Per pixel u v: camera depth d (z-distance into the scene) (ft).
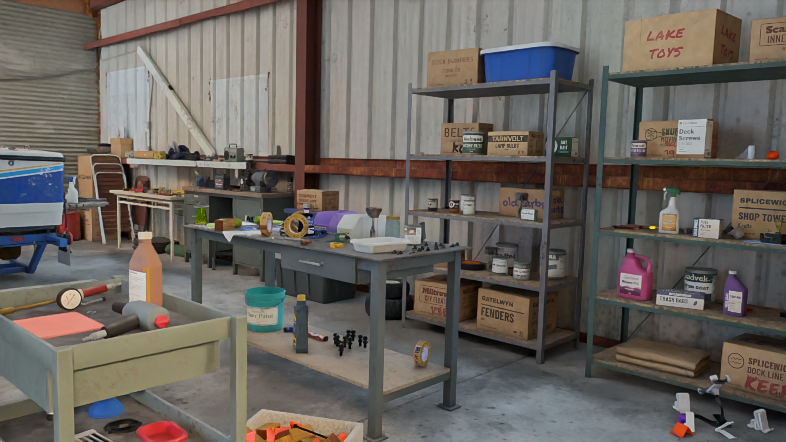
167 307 6.237
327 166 20.221
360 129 20.040
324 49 21.006
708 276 11.848
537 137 13.774
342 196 20.791
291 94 22.461
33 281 20.464
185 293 19.263
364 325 16.072
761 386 10.639
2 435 5.885
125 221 29.863
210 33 25.740
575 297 15.329
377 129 19.539
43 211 19.007
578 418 10.514
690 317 11.174
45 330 5.345
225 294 19.266
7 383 11.435
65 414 4.372
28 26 30.809
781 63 10.019
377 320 9.281
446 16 17.488
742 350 10.846
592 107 14.718
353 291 19.110
